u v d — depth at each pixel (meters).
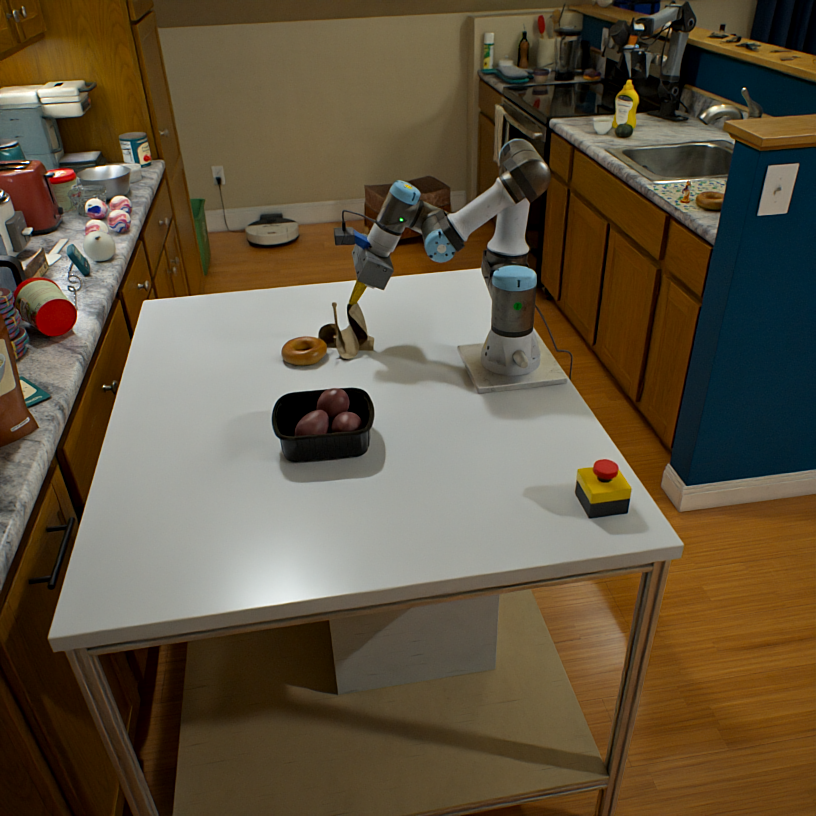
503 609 1.919
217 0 4.151
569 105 3.620
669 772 1.783
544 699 1.697
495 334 1.595
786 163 1.941
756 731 1.864
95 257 2.103
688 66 3.404
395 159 4.932
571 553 1.178
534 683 1.733
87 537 1.241
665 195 2.469
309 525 1.250
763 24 4.681
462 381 1.620
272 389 1.615
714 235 2.182
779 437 2.454
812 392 2.373
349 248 4.662
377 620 1.610
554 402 1.540
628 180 2.695
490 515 1.257
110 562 1.191
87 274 2.039
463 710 1.679
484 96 4.484
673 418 2.562
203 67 4.465
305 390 1.608
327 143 4.810
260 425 1.501
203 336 1.831
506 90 3.984
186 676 1.777
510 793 1.518
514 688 1.723
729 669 2.018
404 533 1.227
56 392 1.538
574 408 1.519
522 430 1.460
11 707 1.171
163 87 3.309
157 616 1.095
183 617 1.092
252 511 1.284
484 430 1.464
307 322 1.878
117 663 1.676
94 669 1.132
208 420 1.522
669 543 1.190
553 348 3.522
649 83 3.602
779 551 2.379
